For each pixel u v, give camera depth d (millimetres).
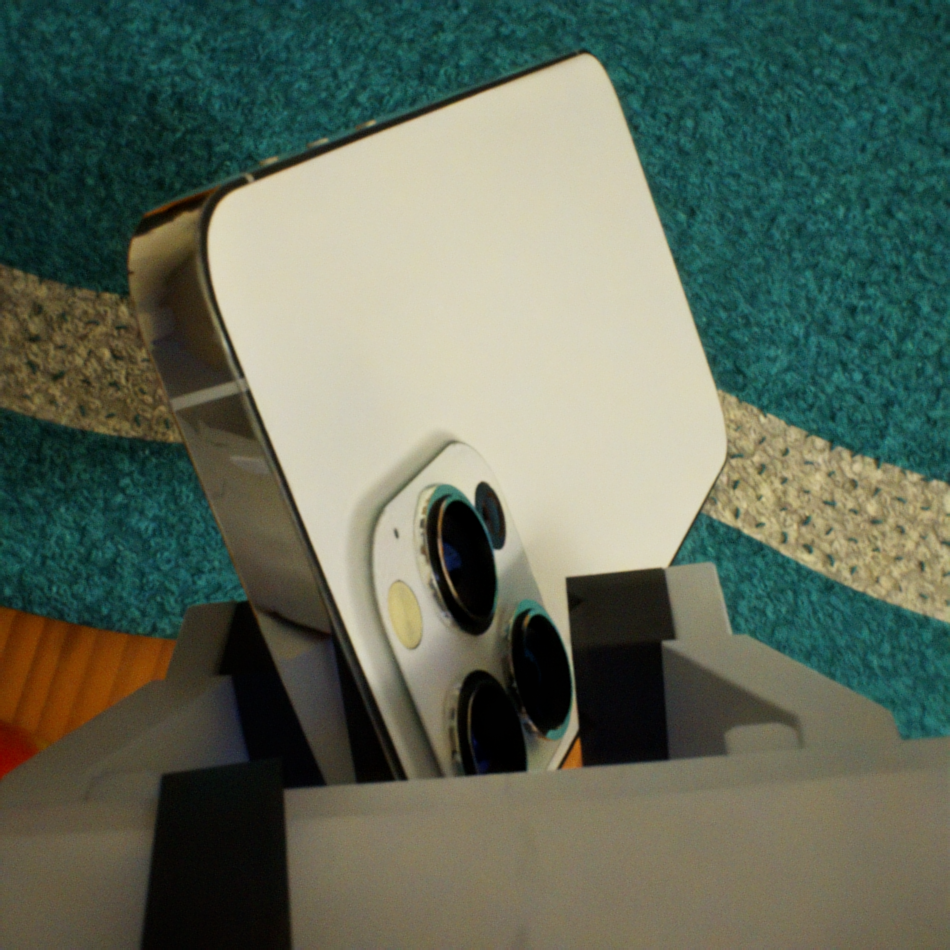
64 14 348
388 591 151
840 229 372
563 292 221
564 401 211
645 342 250
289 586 146
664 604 164
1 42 344
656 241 269
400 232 177
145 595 333
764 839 115
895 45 382
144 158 348
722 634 157
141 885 117
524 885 113
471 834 119
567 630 194
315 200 160
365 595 149
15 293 338
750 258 367
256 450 142
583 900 111
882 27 382
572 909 111
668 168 367
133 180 347
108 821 125
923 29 383
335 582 147
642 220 265
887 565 363
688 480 254
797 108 375
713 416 276
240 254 145
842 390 366
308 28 358
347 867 117
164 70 351
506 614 173
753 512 359
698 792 121
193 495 338
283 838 116
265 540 145
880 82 379
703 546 355
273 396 144
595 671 160
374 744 149
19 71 344
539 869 115
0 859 121
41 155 343
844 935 106
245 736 163
